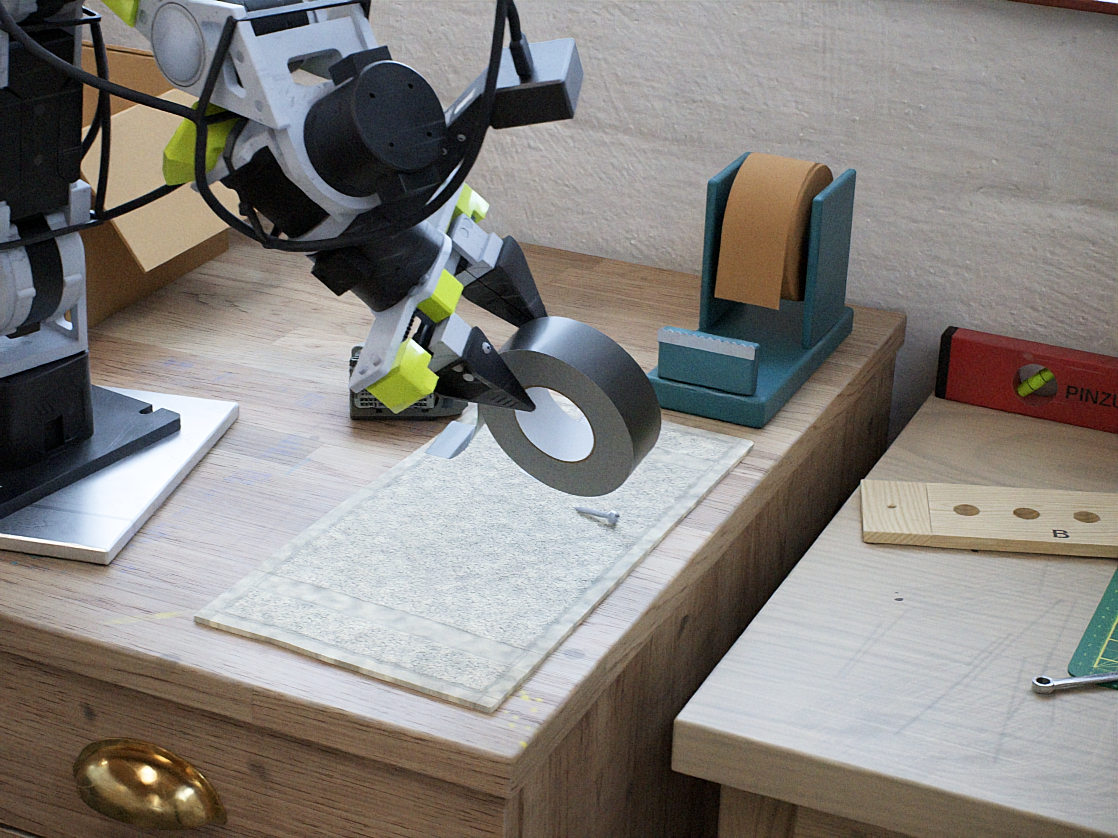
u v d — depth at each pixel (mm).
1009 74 1639
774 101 1724
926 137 1683
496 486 1424
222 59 1104
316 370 1593
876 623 1388
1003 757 1254
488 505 1400
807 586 1429
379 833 1218
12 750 1318
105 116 1321
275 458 1461
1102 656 1354
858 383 1632
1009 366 1672
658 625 1320
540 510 1395
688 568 1351
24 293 1338
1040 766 1247
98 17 1283
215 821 1265
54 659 1260
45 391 1385
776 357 1584
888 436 1791
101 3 1959
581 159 1814
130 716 1266
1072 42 1614
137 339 1635
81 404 1417
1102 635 1377
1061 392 1662
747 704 1297
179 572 1316
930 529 1485
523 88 1083
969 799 1218
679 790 1448
